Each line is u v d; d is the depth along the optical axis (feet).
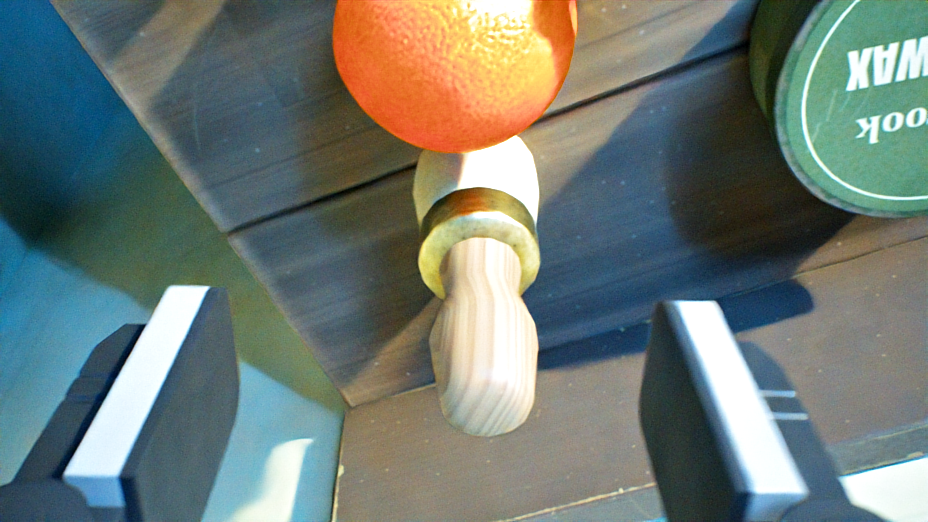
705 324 0.360
